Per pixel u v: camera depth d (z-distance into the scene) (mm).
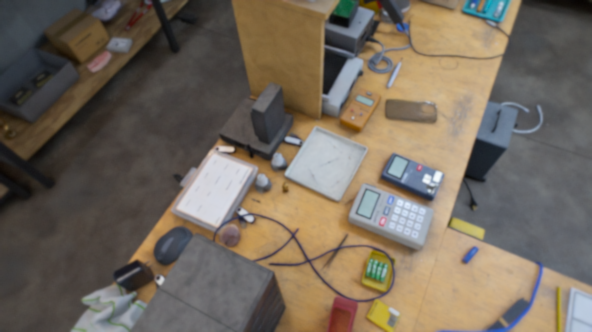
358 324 843
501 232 1838
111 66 2228
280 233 956
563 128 2141
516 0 1394
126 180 2038
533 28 2564
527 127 2151
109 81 2412
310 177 1034
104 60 2219
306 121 1136
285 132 1088
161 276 896
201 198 978
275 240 947
